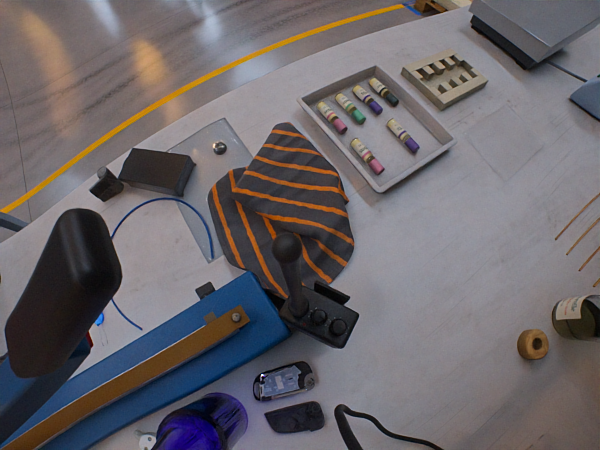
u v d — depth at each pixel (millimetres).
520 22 480
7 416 123
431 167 437
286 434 314
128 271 390
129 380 278
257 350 311
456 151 448
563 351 329
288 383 332
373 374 339
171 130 473
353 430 314
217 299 331
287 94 492
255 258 393
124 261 395
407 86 498
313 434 313
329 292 273
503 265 380
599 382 315
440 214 410
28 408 131
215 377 301
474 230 400
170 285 383
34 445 252
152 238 407
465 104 485
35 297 83
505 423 302
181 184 418
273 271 387
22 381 108
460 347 344
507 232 397
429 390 327
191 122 477
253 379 340
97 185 386
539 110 487
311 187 405
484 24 542
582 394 310
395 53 532
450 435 302
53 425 257
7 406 114
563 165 439
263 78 508
